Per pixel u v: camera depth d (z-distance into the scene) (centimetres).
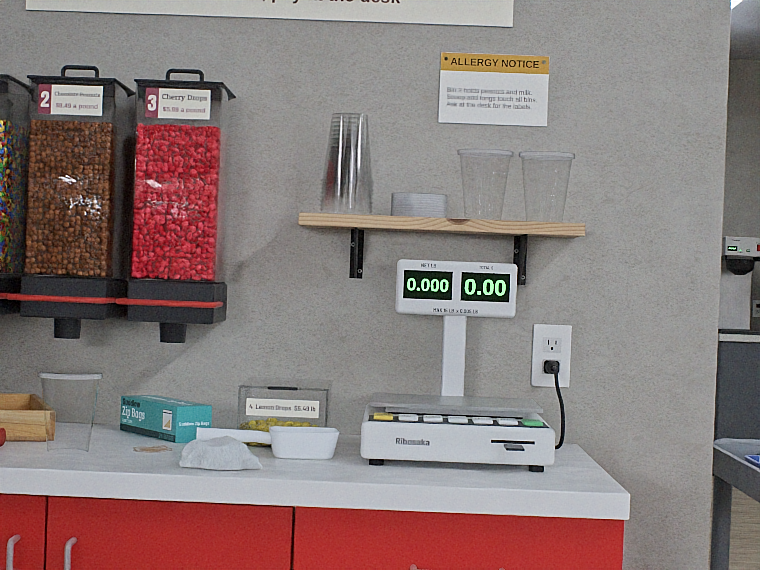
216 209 247.8
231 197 263.8
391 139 263.2
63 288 244.7
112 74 263.9
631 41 262.3
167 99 244.1
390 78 263.1
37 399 252.7
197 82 243.8
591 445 263.2
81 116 264.1
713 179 262.3
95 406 264.5
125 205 264.1
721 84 262.2
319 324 263.7
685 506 263.0
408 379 263.6
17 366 264.7
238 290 263.9
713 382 262.7
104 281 244.7
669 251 262.6
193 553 207.1
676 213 262.5
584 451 251.6
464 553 206.5
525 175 262.9
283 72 263.4
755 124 962.5
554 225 248.9
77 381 264.5
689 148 262.4
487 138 262.9
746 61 962.2
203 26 263.5
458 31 262.8
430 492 203.5
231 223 263.8
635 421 263.0
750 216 963.2
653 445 263.0
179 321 244.5
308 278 263.7
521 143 262.8
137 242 245.5
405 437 220.5
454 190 263.1
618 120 262.5
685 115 262.3
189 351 264.2
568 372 262.6
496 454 220.3
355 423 263.8
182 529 207.1
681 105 262.3
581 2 262.4
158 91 244.1
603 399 263.0
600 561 206.2
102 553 207.3
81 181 245.6
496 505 203.3
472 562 206.5
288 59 263.4
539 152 262.8
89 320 264.4
